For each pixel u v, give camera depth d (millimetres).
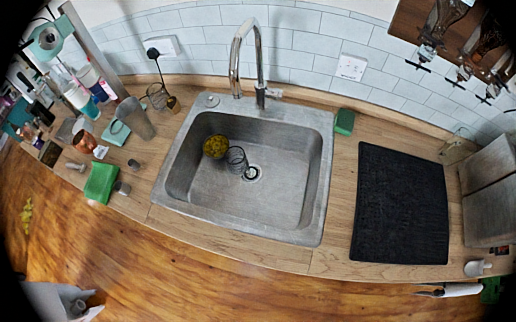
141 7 456
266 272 1262
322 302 1141
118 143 641
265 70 655
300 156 813
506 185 299
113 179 585
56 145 636
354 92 631
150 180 599
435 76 433
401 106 603
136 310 1083
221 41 571
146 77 781
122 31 544
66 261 1194
